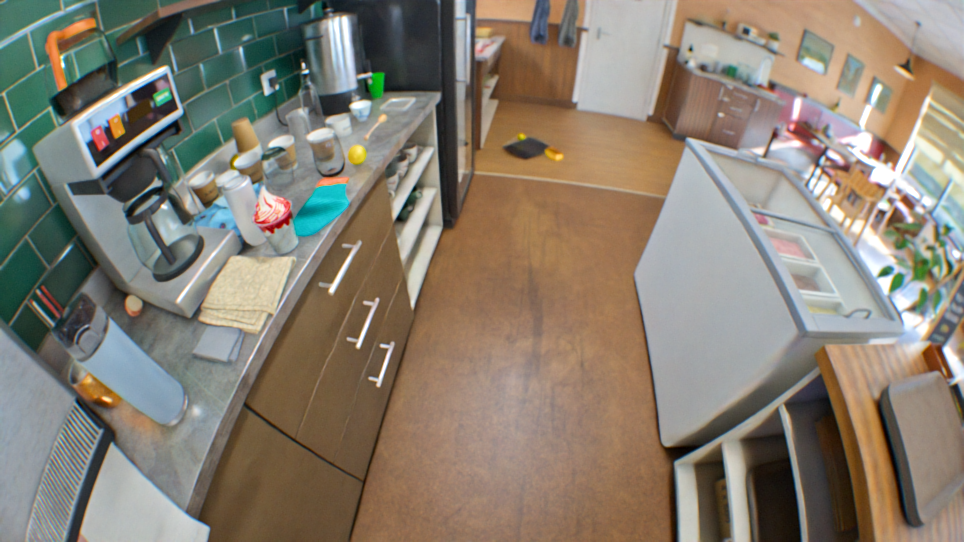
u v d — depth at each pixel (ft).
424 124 4.923
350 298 2.780
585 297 5.695
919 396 0.939
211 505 1.052
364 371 3.184
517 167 8.860
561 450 3.840
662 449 3.753
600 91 12.079
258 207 1.807
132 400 0.885
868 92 7.874
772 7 7.608
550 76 11.960
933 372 0.967
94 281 1.470
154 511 0.772
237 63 2.724
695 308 3.566
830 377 1.367
